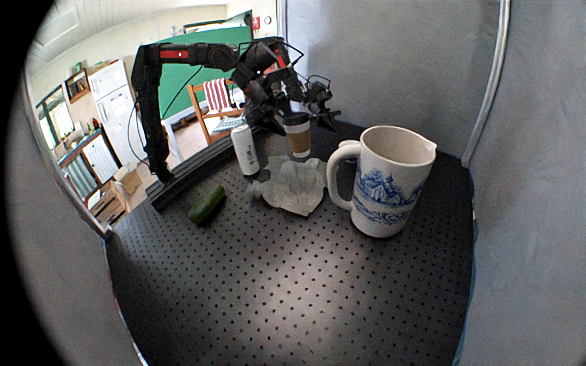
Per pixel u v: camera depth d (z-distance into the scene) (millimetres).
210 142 1596
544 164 174
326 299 307
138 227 380
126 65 1441
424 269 345
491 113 483
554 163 144
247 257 369
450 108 616
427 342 218
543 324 59
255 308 282
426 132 737
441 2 376
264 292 311
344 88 823
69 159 759
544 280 98
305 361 216
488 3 272
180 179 509
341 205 424
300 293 315
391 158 432
